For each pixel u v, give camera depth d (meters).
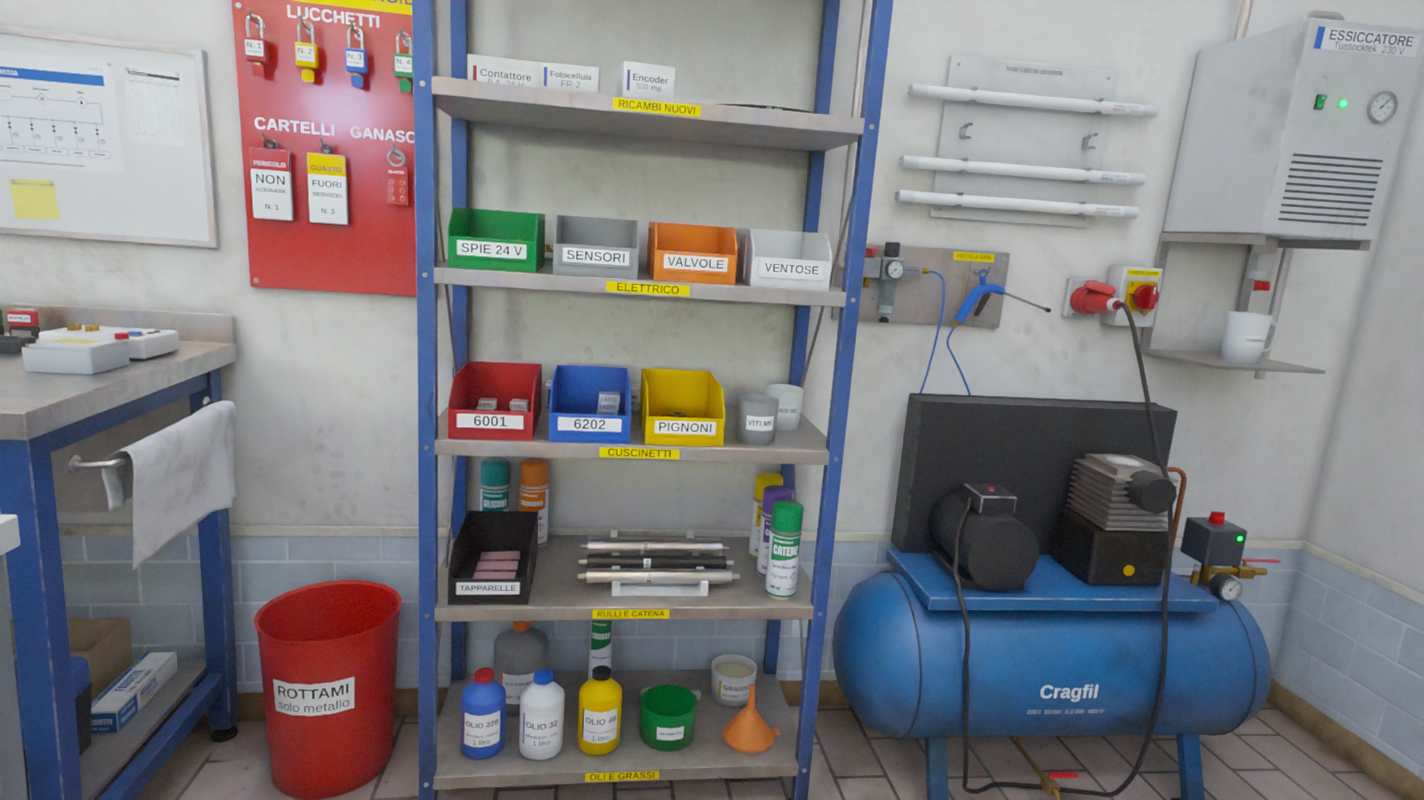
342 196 1.652
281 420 1.775
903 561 1.848
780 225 1.833
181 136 1.619
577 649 1.986
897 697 1.674
